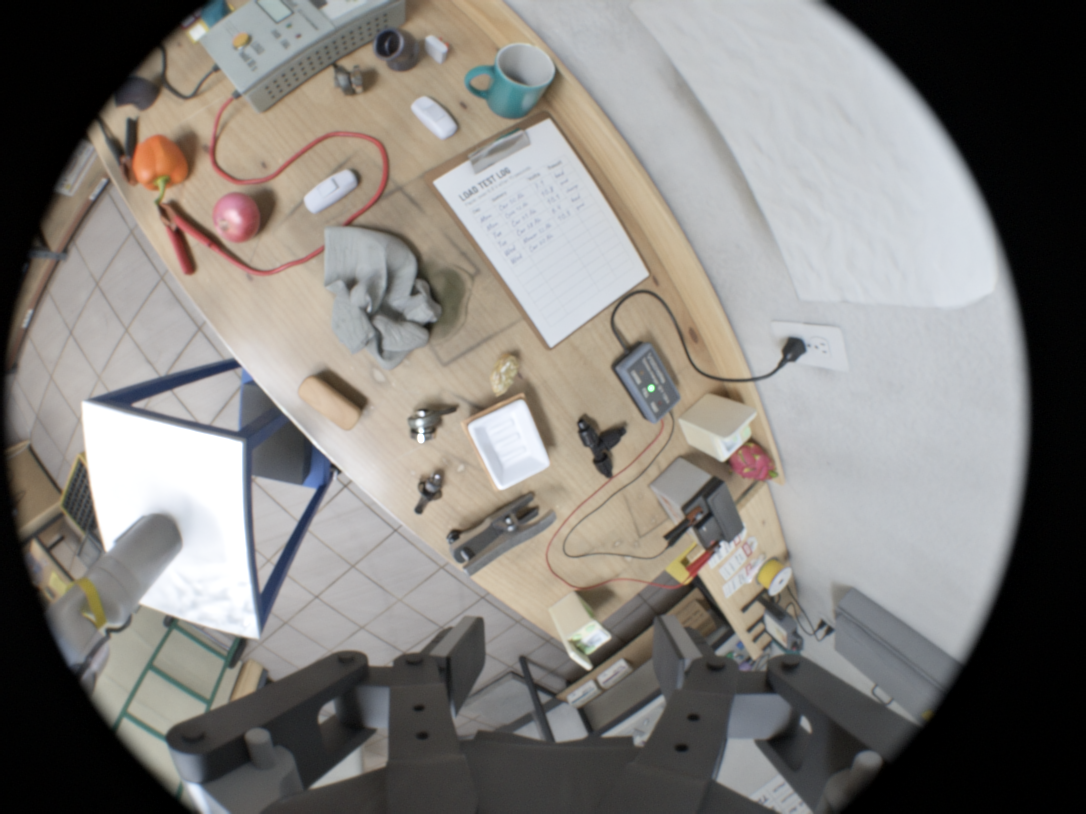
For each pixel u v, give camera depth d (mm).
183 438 423
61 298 806
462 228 461
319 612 1524
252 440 491
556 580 661
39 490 815
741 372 564
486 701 1873
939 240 106
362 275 436
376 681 76
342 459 503
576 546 650
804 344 400
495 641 1834
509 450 540
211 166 339
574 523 634
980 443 199
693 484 580
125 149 261
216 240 375
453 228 461
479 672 110
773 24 97
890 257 144
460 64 389
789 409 531
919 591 386
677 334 589
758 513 783
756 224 349
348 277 438
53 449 925
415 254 458
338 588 1516
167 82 260
